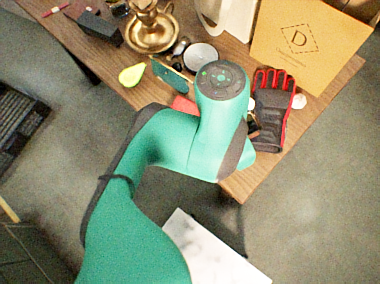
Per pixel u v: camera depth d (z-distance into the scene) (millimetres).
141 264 224
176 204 1534
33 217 1553
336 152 1575
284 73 847
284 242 1444
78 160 1643
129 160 348
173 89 896
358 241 1426
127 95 899
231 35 949
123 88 907
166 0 1011
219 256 860
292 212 1488
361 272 1382
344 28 607
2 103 1781
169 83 874
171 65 924
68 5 1027
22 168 1646
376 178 1519
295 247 1434
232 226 1483
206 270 849
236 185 792
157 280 219
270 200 1514
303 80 839
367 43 1783
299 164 1566
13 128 1730
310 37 690
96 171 1616
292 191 1522
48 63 1866
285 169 1561
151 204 1542
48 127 1719
